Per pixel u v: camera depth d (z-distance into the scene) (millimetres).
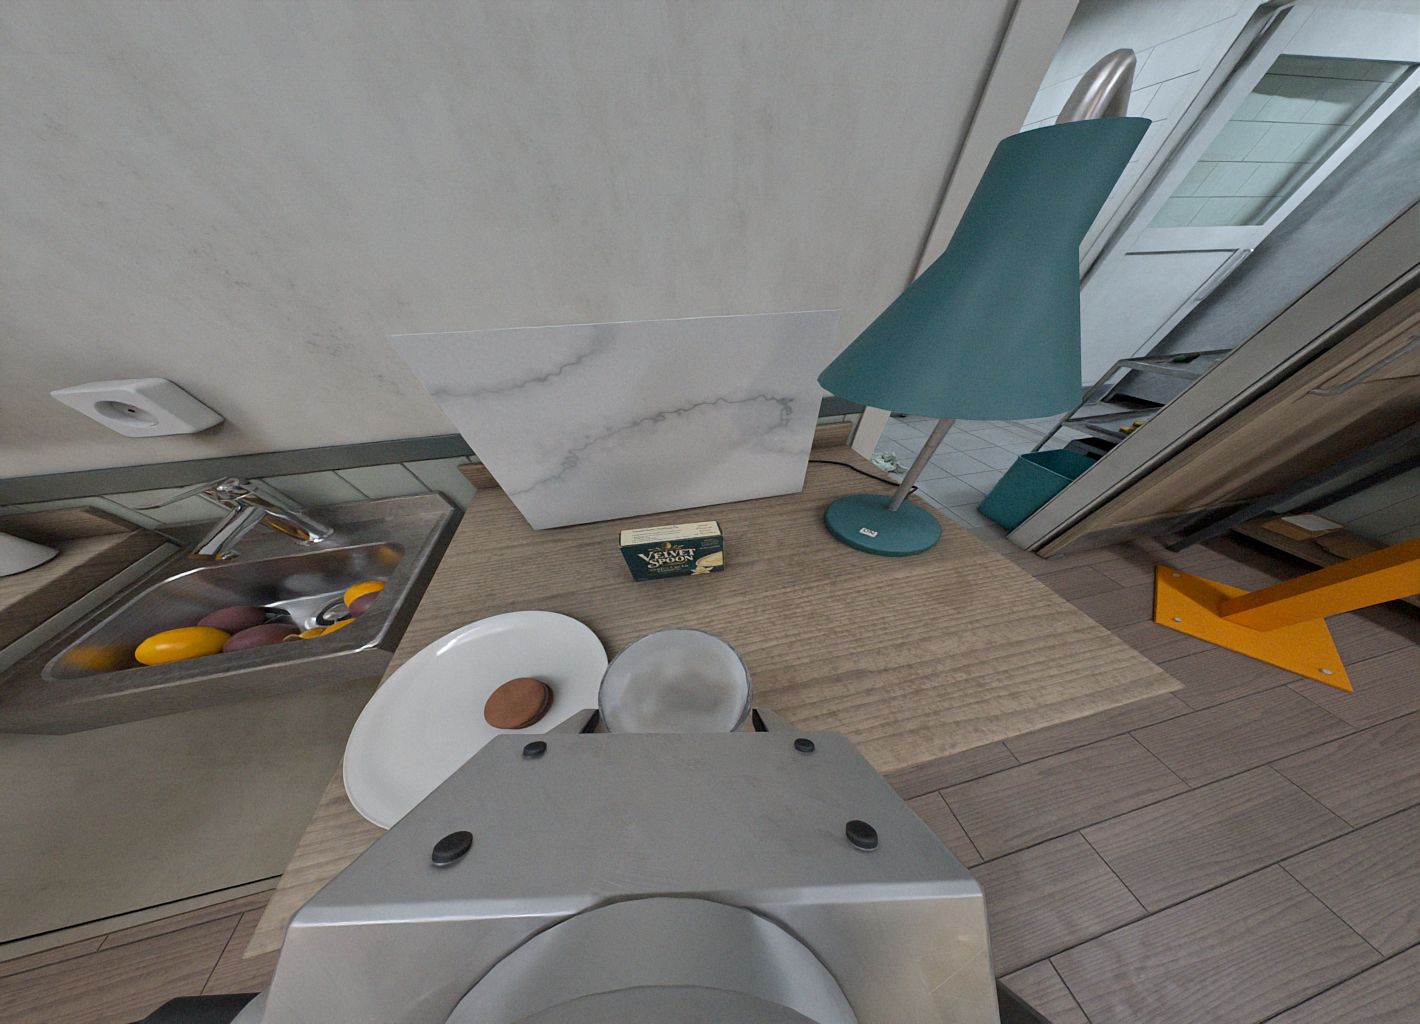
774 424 424
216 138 274
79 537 504
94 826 421
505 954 52
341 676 435
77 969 662
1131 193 1707
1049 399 162
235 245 321
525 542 473
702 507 529
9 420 390
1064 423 1528
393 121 285
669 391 361
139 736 471
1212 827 783
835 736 111
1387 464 1281
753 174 357
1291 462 1208
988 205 140
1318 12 1302
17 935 361
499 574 425
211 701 415
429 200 324
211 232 312
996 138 368
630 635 351
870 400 182
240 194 298
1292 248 1972
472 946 52
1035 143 123
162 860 462
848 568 418
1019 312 148
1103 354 2486
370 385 440
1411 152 1635
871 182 383
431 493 582
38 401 382
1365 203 1759
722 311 458
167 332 359
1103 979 624
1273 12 1305
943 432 366
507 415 344
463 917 53
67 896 393
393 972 51
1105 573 1401
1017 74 333
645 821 72
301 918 52
